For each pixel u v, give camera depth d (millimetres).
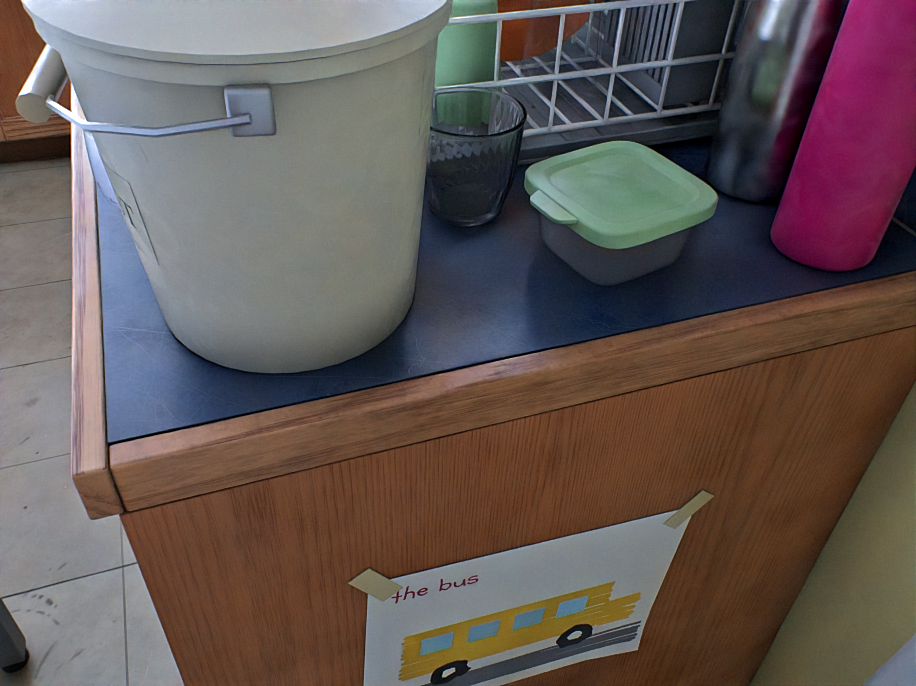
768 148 629
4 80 2274
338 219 426
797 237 588
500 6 772
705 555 741
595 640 774
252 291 444
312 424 466
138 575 1428
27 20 2201
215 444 451
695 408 586
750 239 622
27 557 1450
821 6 564
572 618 729
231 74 349
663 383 554
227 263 431
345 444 486
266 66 349
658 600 767
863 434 694
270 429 460
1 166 2471
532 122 692
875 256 609
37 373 1802
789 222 590
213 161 386
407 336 524
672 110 718
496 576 640
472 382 494
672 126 718
